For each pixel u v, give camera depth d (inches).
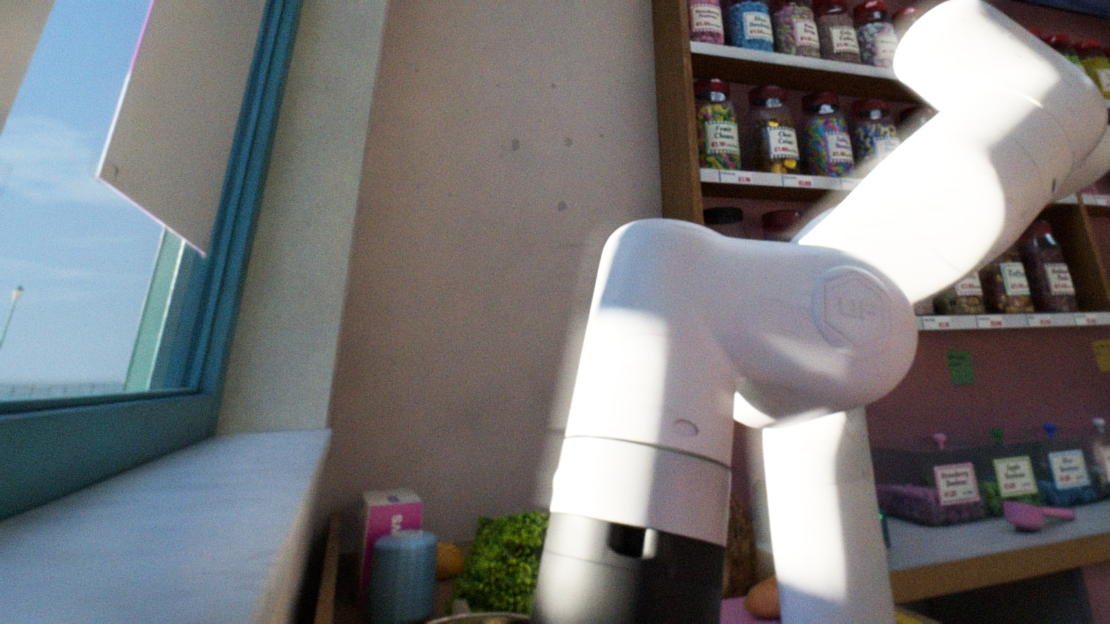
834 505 21.93
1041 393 66.50
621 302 12.34
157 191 24.29
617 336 11.95
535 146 59.73
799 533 21.97
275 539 11.35
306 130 42.45
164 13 22.58
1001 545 42.62
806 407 12.39
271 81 40.73
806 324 11.90
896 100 75.92
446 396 48.98
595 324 12.56
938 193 15.91
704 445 10.93
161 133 23.91
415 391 48.44
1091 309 68.23
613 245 13.43
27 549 10.57
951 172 15.66
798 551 21.82
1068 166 16.57
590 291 55.93
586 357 12.30
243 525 12.49
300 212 40.31
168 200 25.72
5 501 13.26
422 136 56.62
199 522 12.82
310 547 37.22
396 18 60.33
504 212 56.28
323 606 25.60
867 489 22.55
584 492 10.52
